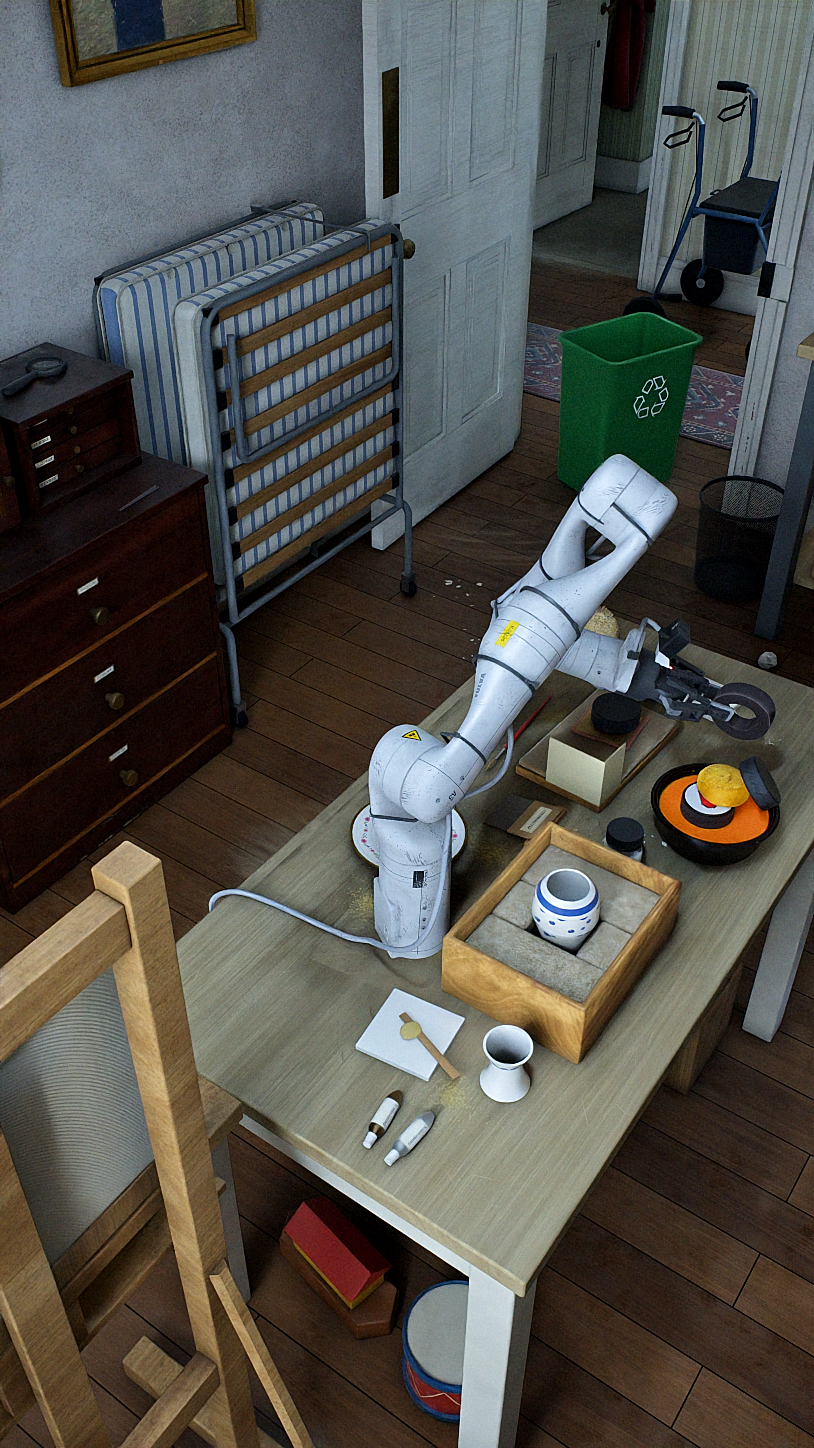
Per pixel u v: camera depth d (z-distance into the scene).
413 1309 1.956
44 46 2.531
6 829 2.629
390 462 3.438
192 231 3.050
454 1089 1.491
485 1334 1.494
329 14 3.165
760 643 3.554
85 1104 1.140
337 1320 2.059
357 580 3.808
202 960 1.644
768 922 2.736
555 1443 1.913
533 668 1.482
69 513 2.597
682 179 5.368
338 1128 1.450
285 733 3.239
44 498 2.601
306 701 3.343
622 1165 2.279
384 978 1.621
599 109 6.393
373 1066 1.516
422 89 3.267
